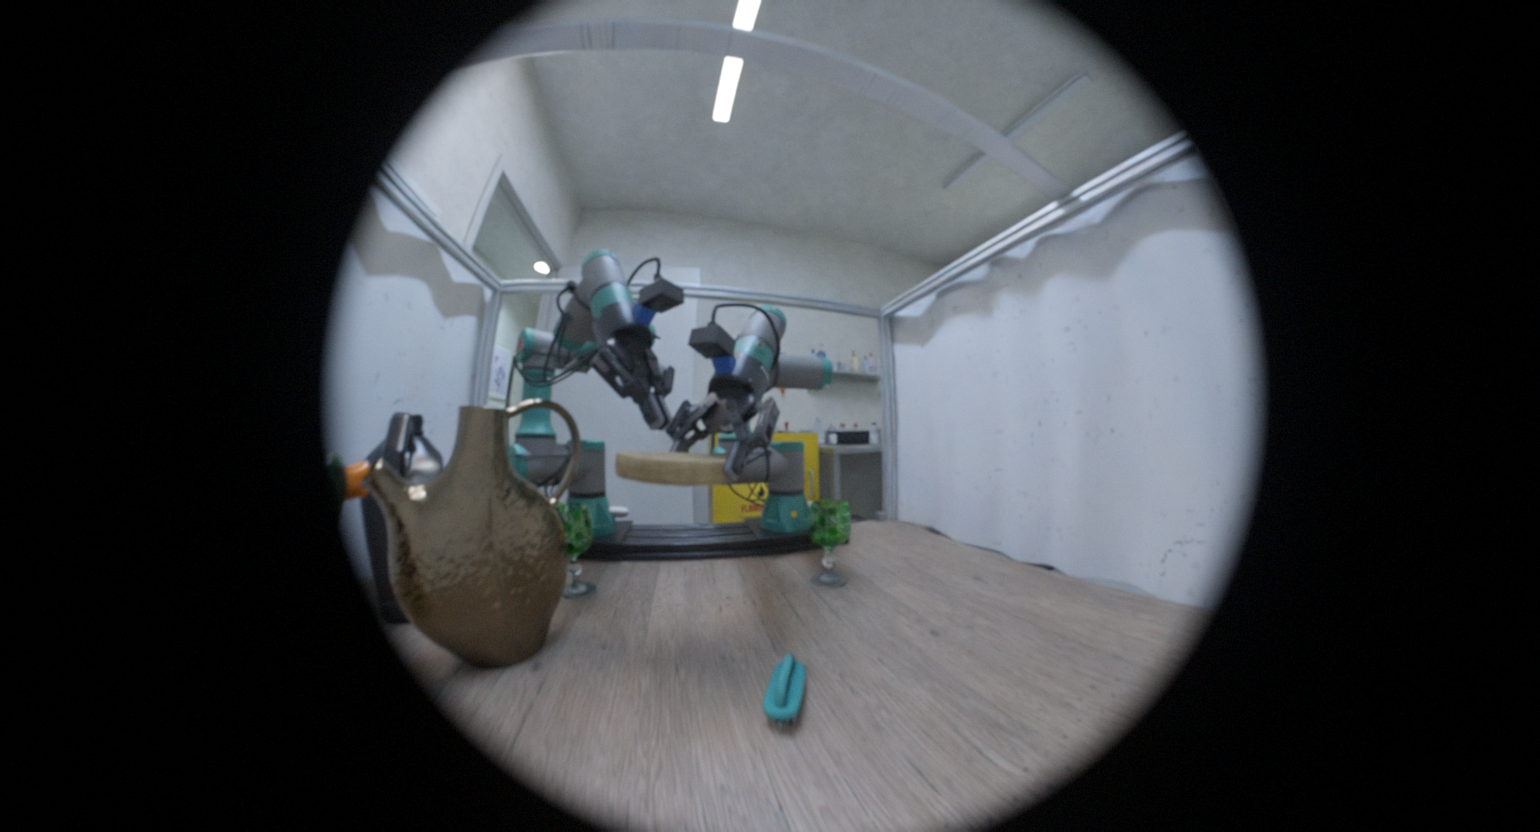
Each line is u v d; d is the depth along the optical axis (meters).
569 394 1.684
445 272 0.447
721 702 0.233
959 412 0.720
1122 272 0.349
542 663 0.229
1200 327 0.230
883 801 0.117
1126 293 0.349
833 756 0.167
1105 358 0.396
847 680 0.269
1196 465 0.233
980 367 0.670
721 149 1.554
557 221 1.550
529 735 0.130
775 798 0.126
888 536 0.772
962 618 0.362
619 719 0.185
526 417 0.510
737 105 1.248
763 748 0.177
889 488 0.932
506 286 0.650
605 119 1.187
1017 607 0.356
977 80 0.970
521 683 0.187
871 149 1.558
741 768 0.154
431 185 0.504
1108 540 0.362
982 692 0.214
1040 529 0.492
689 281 1.943
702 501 1.997
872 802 0.117
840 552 0.679
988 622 0.338
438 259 0.408
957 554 0.602
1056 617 0.302
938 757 0.149
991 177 1.632
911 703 0.222
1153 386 0.312
